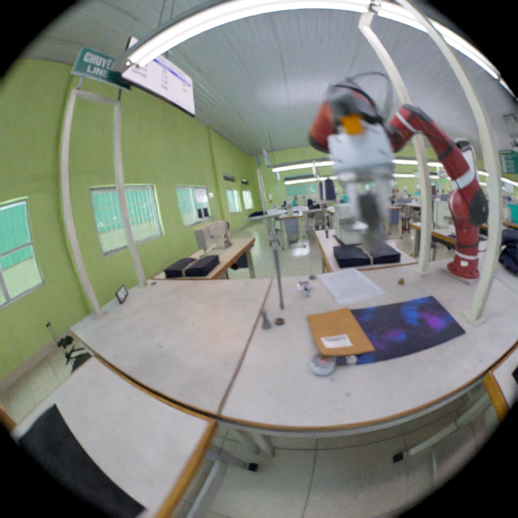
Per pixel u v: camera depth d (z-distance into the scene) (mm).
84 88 1194
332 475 263
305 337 453
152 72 742
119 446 125
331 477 253
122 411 222
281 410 252
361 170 173
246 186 10506
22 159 646
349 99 139
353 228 1111
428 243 522
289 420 225
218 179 6535
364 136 171
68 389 213
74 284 1681
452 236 811
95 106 1616
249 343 474
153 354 443
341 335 413
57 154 1237
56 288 1369
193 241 4953
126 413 220
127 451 122
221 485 285
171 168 4066
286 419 229
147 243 3294
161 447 159
